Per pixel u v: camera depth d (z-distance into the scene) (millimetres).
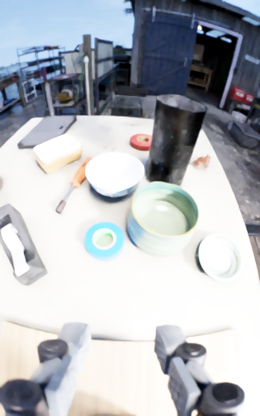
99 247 284
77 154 441
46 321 215
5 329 184
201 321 226
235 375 151
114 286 262
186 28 2244
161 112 272
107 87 3066
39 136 518
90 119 643
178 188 305
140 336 213
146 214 338
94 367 170
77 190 389
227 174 1851
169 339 58
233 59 2583
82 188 394
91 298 247
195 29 2220
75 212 350
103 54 1908
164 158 333
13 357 158
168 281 270
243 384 143
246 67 2647
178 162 333
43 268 241
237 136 2423
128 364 176
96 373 164
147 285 265
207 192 408
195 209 281
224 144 2342
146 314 235
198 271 282
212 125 2791
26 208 349
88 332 69
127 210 360
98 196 380
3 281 244
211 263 283
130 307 242
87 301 243
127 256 297
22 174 420
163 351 55
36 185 395
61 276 265
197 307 241
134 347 193
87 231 302
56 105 1828
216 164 490
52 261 280
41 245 297
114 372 167
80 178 387
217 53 4199
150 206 346
